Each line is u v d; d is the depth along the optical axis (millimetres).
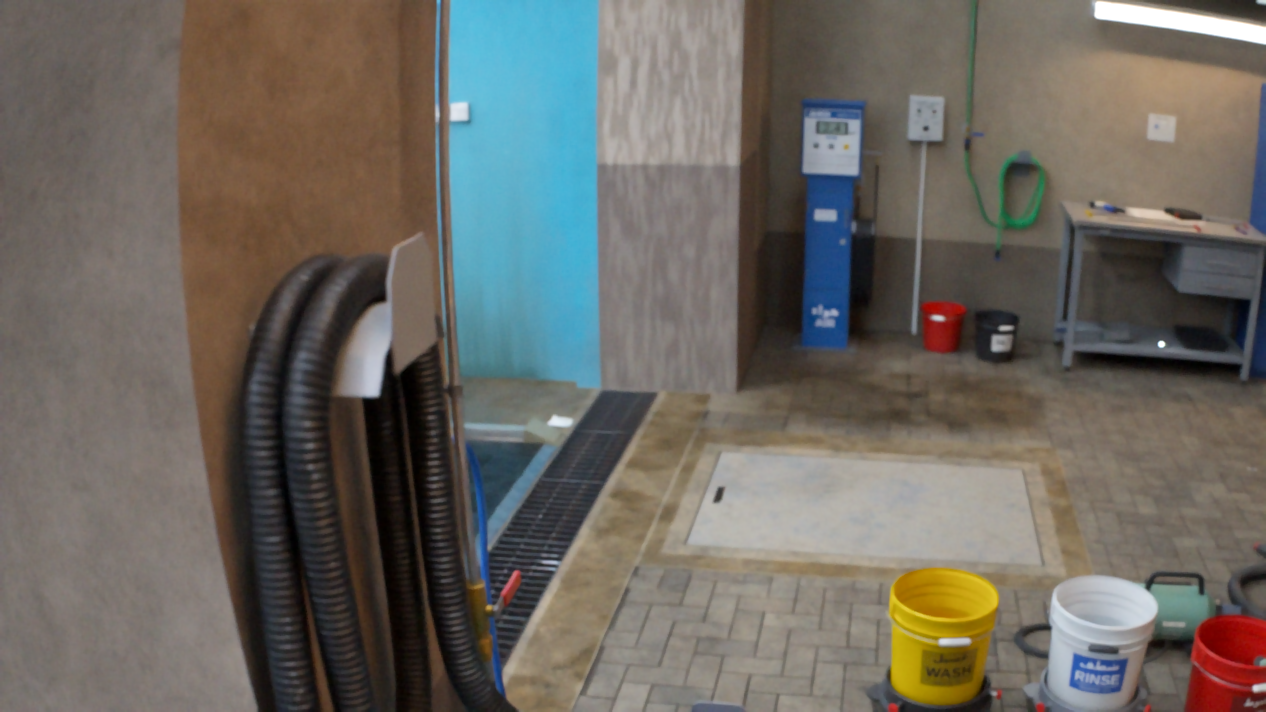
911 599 3473
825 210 6523
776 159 6855
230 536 937
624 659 3757
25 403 872
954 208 6919
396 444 1166
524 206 5831
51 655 998
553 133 5666
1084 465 5409
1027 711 3576
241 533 959
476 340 6148
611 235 5776
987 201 6888
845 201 6496
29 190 781
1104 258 6984
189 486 894
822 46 6556
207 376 878
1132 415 6064
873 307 7203
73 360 851
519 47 5480
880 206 6941
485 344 6155
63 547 935
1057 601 3392
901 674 3353
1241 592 4186
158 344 841
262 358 898
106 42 726
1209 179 6728
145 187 783
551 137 5675
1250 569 4365
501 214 5853
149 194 786
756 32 5807
